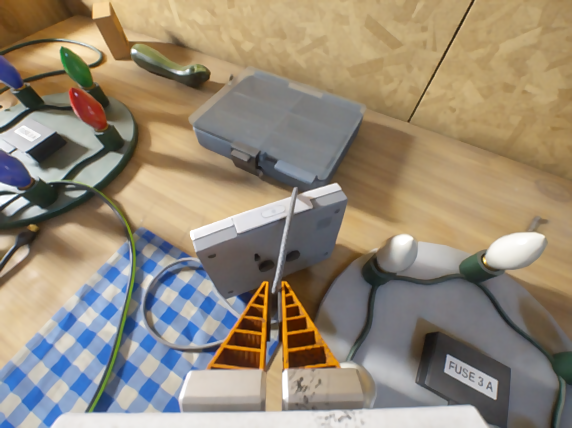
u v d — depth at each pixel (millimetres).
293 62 421
